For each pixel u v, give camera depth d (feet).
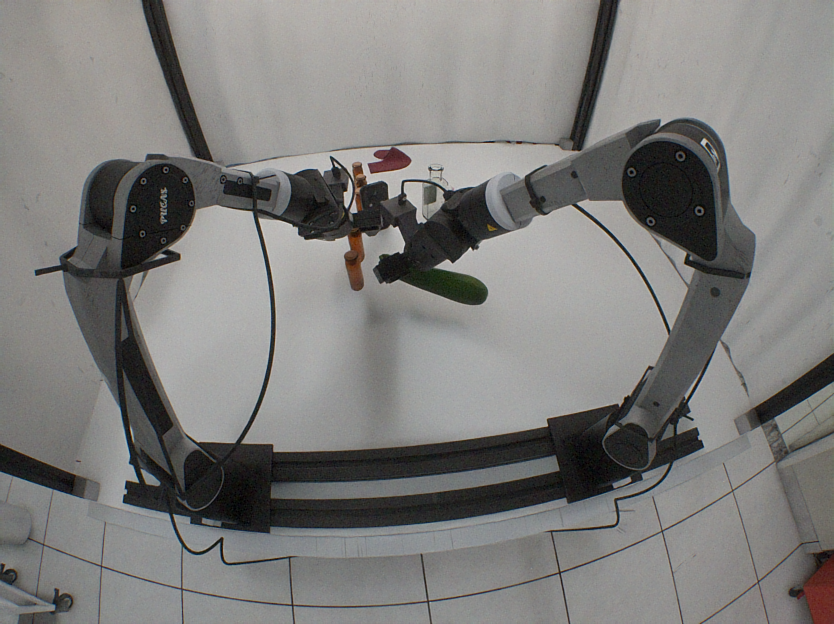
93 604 1.932
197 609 2.285
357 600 2.611
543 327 1.986
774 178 1.272
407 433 1.596
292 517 1.209
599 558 2.769
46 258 1.280
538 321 2.015
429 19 2.444
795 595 1.658
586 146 3.450
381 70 2.827
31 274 1.158
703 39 1.428
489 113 3.308
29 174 1.052
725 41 1.266
